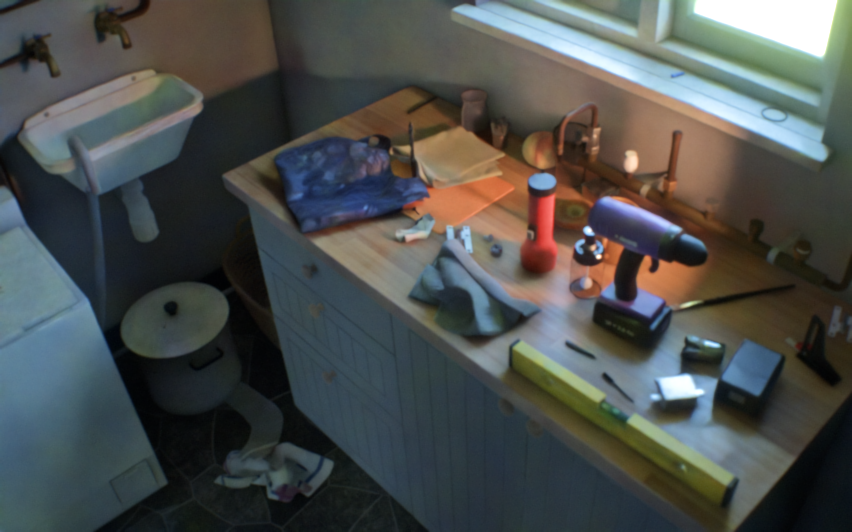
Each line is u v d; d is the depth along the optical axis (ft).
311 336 6.299
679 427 3.963
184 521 6.961
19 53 6.488
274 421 7.762
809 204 4.481
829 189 4.338
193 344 7.386
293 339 6.643
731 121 4.440
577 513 4.502
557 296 4.730
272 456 7.431
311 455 7.207
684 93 4.694
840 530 5.433
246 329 8.791
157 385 7.622
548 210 4.649
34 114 6.808
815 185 4.395
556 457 4.387
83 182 6.652
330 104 7.965
